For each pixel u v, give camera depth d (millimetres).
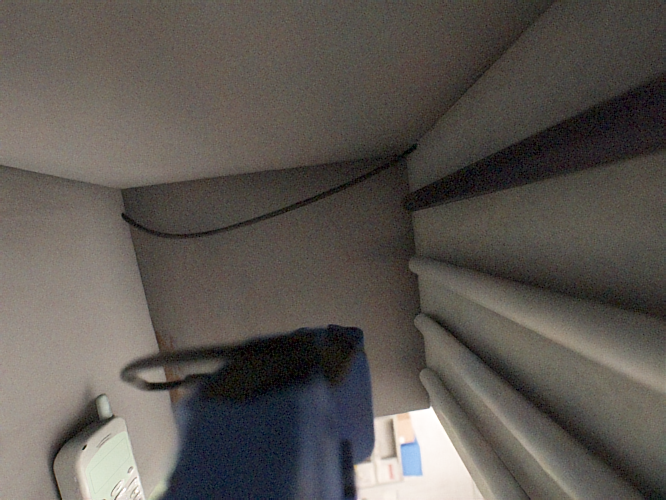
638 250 86
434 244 256
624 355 74
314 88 140
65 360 209
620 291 93
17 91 112
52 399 196
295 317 318
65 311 214
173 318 310
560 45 103
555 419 132
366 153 277
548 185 117
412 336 329
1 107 121
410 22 102
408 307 324
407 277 319
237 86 129
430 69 137
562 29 101
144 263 300
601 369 104
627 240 89
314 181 299
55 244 214
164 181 281
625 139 68
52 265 209
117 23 86
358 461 85
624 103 67
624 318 79
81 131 152
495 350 176
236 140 196
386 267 316
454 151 194
